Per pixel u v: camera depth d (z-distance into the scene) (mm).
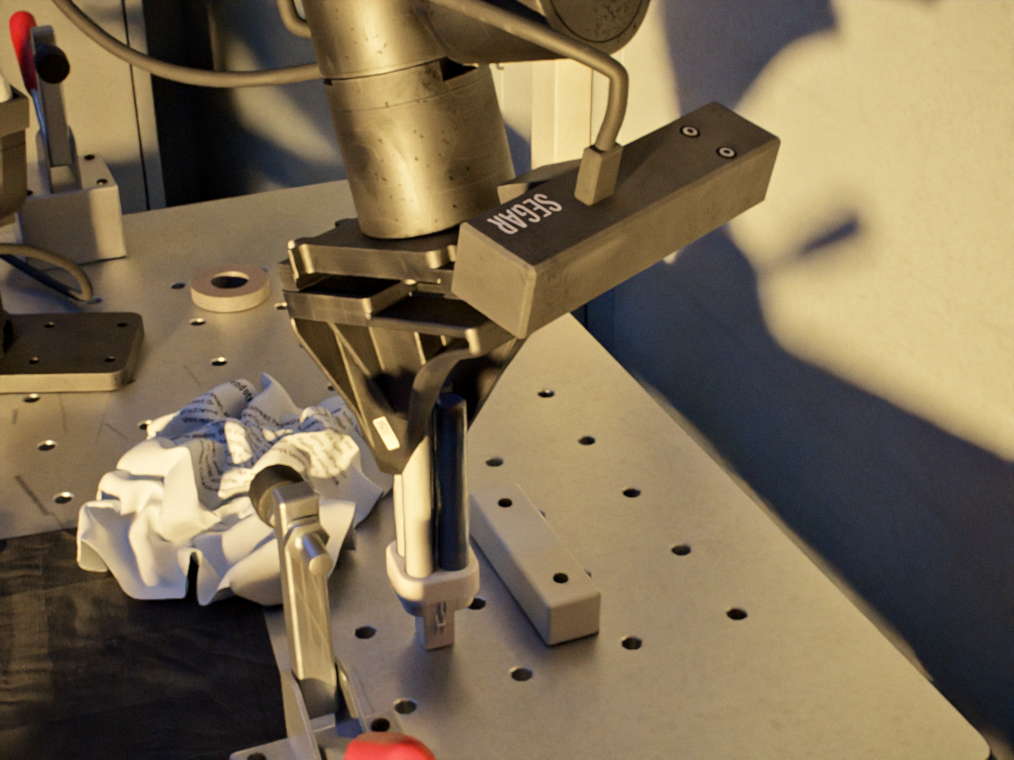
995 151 699
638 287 1067
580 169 473
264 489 515
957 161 725
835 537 892
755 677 648
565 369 865
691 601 691
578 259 464
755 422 952
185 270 969
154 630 671
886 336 806
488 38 481
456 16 481
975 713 798
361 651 662
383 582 702
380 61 516
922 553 814
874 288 808
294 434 718
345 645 665
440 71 521
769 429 938
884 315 804
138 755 607
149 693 636
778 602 690
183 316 918
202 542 698
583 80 1065
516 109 1205
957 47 710
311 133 1781
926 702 635
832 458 878
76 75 1847
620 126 463
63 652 658
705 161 507
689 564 714
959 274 740
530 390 846
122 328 883
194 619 677
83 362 850
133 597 691
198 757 606
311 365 869
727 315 959
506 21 454
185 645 663
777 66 851
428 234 537
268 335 898
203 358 875
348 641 668
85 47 1836
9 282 955
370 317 547
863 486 854
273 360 874
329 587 699
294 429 749
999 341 723
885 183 781
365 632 678
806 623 678
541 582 666
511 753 610
